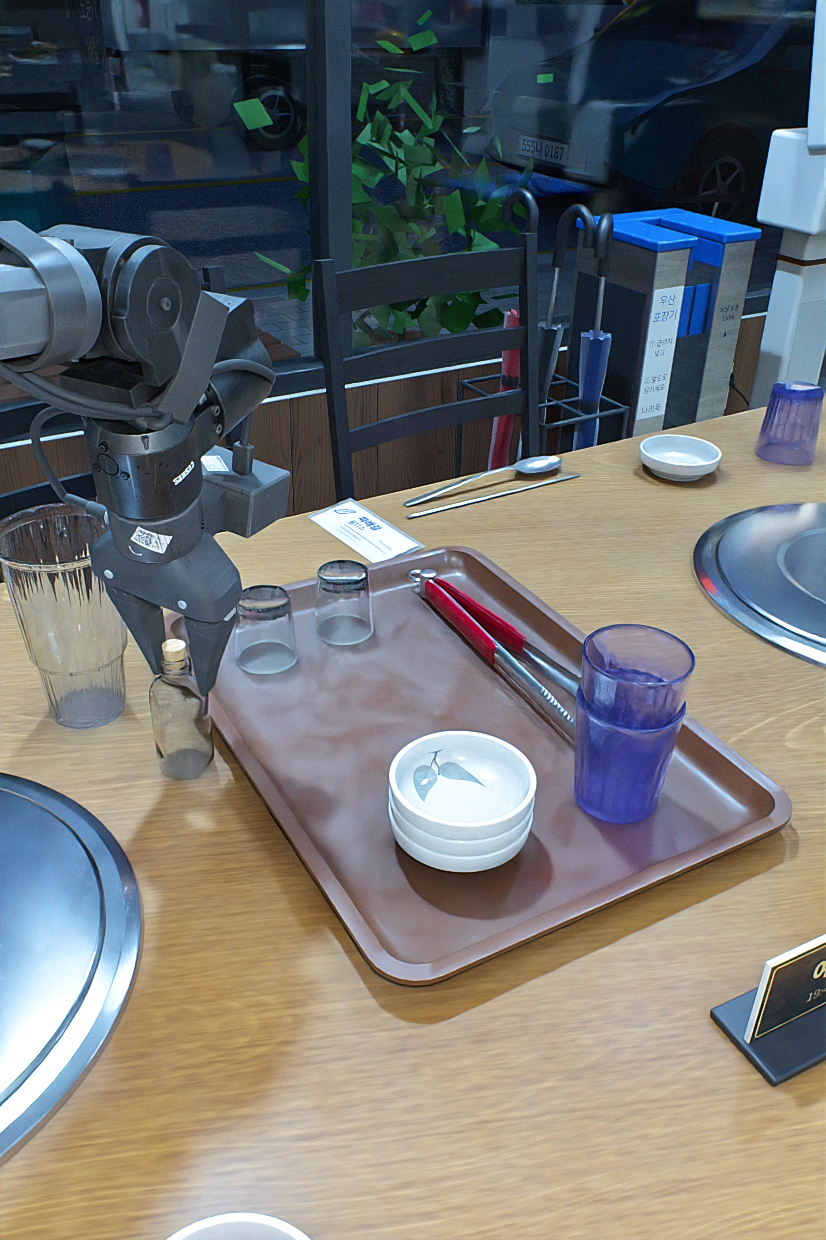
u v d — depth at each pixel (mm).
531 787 647
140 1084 531
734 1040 557
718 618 933
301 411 2079
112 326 489
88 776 732
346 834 684
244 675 835
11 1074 520
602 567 1009
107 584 656
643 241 1975
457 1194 487
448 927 619
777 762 762
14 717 787
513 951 609
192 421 561
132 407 522
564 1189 490
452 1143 508
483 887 647
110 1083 531
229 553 1015
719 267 2067
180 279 510
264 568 992
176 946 606
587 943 615
